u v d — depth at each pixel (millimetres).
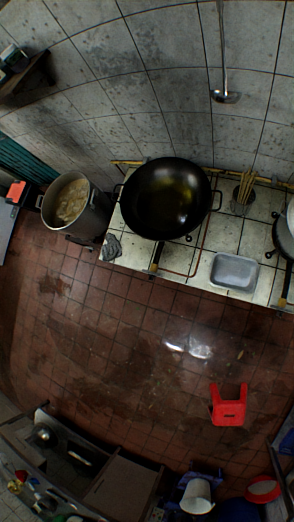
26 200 1696
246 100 460
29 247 2162
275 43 236
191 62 391
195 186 802
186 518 750
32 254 2124
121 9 252
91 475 1265
